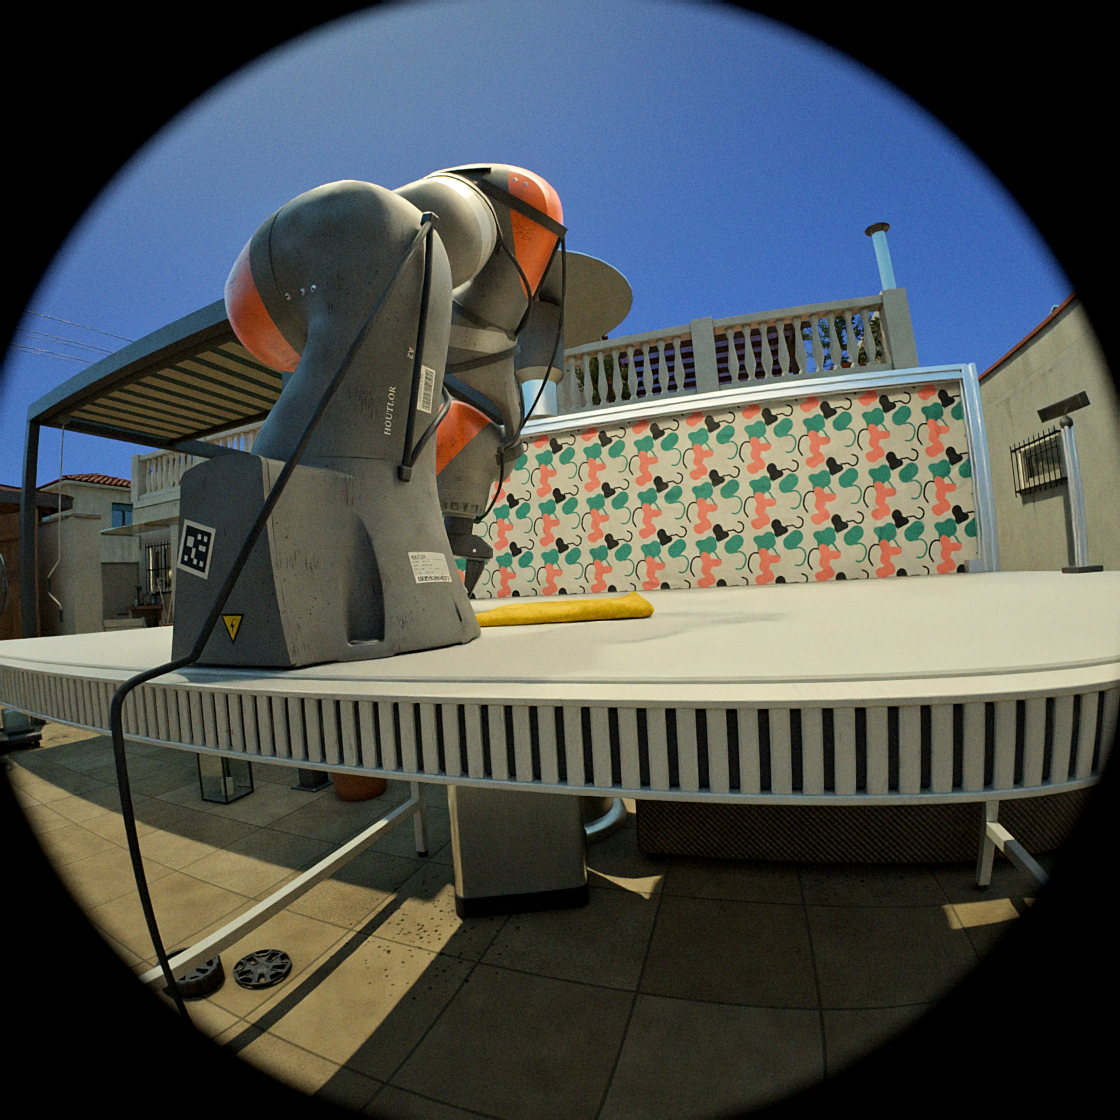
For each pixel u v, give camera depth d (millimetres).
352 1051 879
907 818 1345
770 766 203
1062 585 582
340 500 389
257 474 334
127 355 2950
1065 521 4797
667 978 1083
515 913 1373
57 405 3332
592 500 1591
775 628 407
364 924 1333
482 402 4423
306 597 350
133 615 8860
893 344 5321
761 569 1436
